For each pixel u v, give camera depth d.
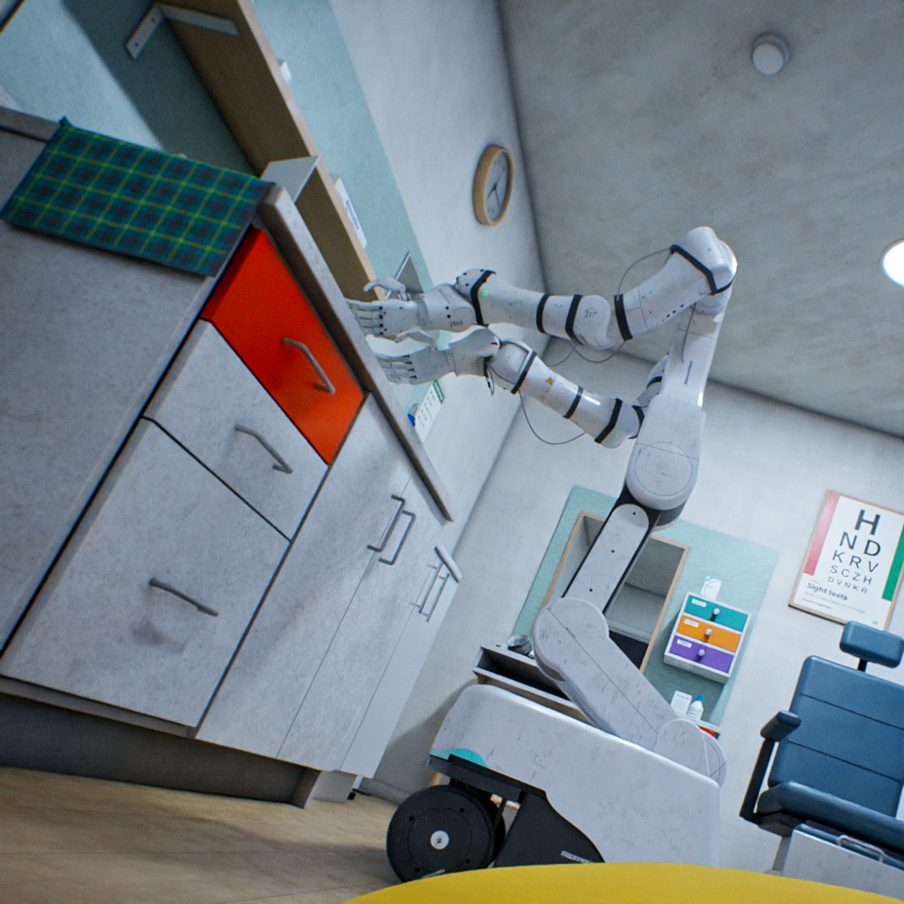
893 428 3.886
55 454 1.014
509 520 3.914
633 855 1.409
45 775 1.126
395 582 1.969
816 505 3.855
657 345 3.959
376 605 1.908
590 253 3.508
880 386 3.628
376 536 1.783
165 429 1.071
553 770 1.416
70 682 1.061
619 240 3.365
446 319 1.791
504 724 1.418
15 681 1.001
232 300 1.108
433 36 2.286
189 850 1.009
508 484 3.967
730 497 3.889
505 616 3.781
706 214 3.059
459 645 3.754
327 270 1.256
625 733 1.602
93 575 1.037
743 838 3.455
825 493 3.870
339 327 1.356
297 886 1.047
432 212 2.611
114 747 1.280
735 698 3.621
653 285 1.688
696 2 2.327
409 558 2.001
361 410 1.539
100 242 1.085
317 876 1.168
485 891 0.487
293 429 1.347
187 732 1.386
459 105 2.546
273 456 1.263
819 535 3.798
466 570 3.854
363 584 1.802
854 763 2.861
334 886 1.144
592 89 2.728
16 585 0.968
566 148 3.009
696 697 3.505
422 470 1.867
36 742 1.120
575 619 1.647
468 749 1.437
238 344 1.149
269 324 1.199
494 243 3.140
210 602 1.291
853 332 3.366
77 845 0.828
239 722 1.498
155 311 1.066
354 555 1.713
